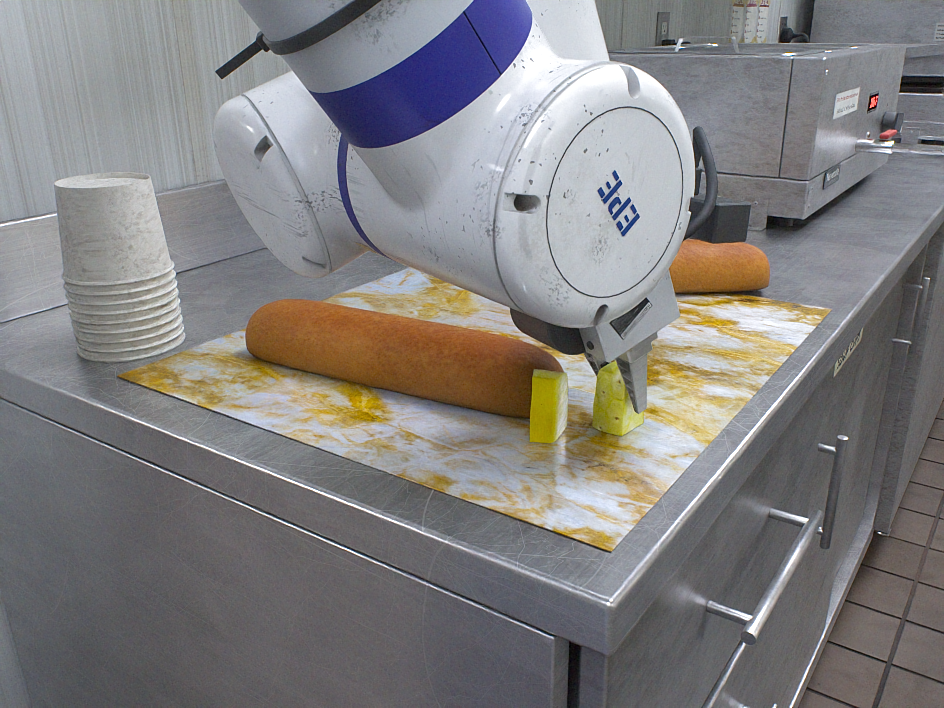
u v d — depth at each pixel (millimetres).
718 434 621
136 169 1000
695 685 678
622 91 297
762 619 636
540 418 604
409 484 561
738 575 725
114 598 784
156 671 783
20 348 805
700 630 655
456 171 306
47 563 846
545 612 473
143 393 704
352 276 1019
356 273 1031
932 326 1705
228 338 820
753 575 777
